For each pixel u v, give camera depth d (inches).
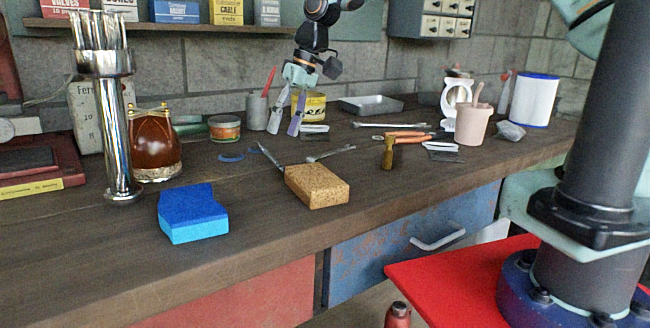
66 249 15.73
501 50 71.02
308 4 22.74
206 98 38.67
